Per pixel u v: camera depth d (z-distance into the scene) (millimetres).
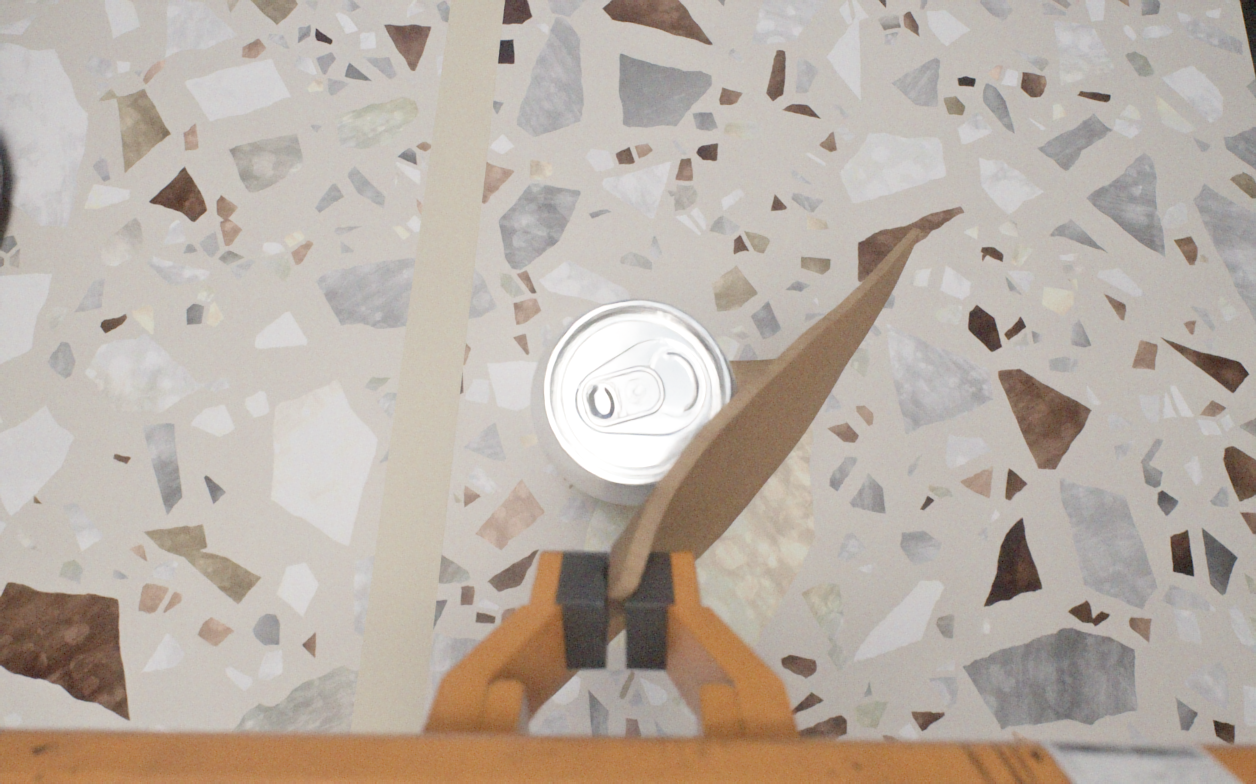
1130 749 68
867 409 321
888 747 69
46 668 277
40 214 325
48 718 273
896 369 326
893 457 316
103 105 340
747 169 349
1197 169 362
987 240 346
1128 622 302
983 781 64
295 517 296
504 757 68
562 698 284
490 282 327
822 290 335
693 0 373
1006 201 352
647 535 102
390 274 326
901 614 299
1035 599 303
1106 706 293
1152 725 292
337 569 292
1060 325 336
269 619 286
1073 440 322
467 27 362
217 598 287
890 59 370
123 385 307
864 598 299
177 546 291
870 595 300
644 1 371
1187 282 345
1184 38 383
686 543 194
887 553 305
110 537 291
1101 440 323
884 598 300
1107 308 340
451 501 301
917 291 337
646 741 70
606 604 108
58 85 342
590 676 286
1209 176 361
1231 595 307
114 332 313
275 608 287
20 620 281
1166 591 307
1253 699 297
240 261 324
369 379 313
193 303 318
